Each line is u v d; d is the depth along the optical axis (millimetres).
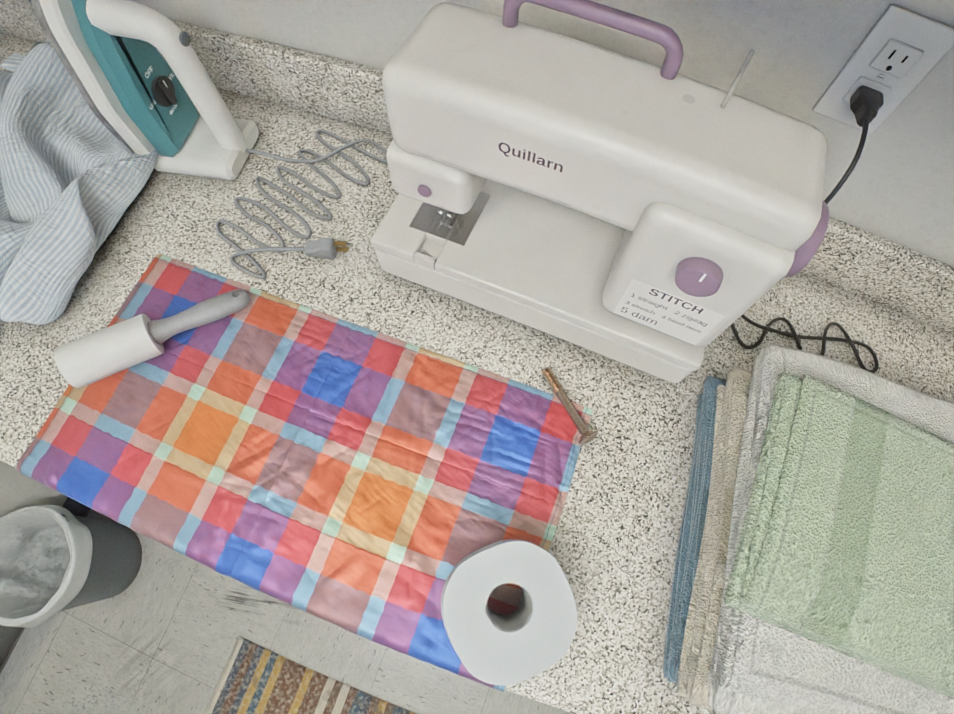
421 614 472
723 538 422
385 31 549
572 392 565
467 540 500
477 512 511
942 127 419
